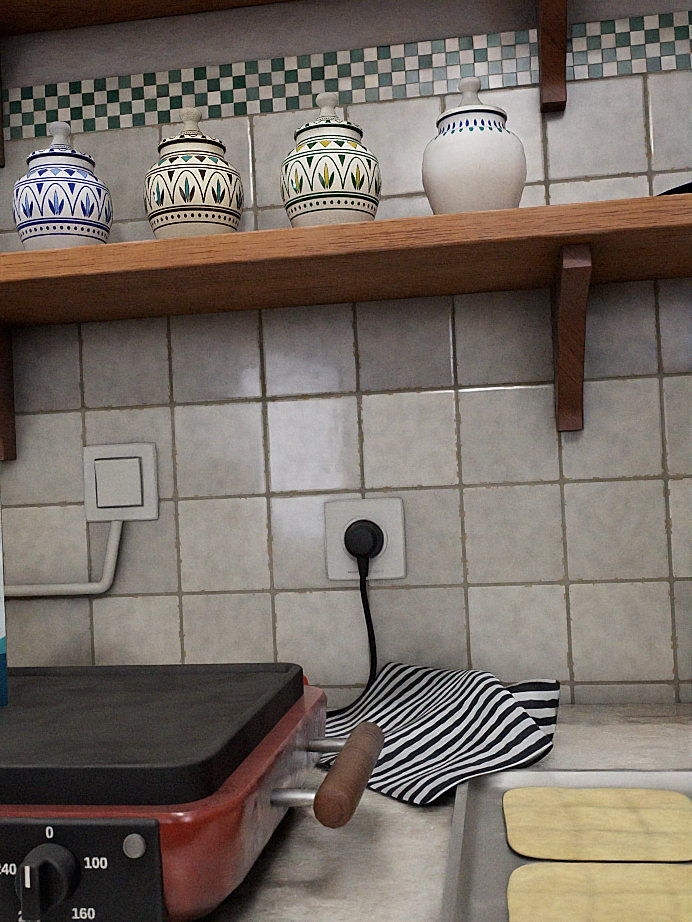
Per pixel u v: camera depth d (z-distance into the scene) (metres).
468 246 0.791
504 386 0.992
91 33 1.067
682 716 0.907
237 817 0.491
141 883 0.474
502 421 0.992
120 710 0.643
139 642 1.049
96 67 1.066
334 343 1.019
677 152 0.968
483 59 0.998
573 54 0.985
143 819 0.476
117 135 1.058
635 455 0.971
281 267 0.836
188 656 1.040
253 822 0.518
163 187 0.881
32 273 0.840
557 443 0.983
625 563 0.972
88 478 1.054
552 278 0.938
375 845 0.622
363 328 1.015
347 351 1.017
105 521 1.052
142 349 1.052
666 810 0.643
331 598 1.017
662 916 0.493
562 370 0.919
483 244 0.787
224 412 1.037
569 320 0.874
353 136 0.883
